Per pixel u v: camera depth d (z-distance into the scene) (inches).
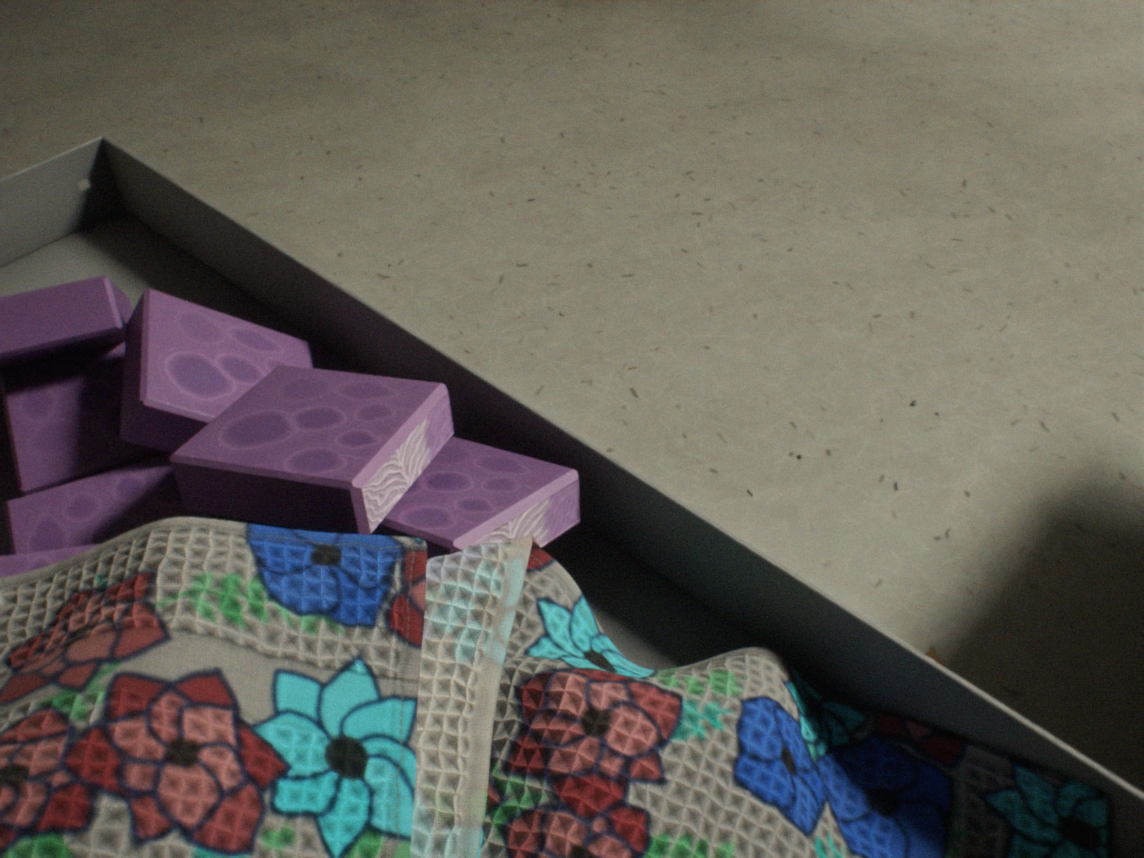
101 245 23.44
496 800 12.81
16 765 10.67
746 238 32.97
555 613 15.21
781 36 42.96
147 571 12.89
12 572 14.43
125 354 18.24
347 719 12.76
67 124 36.73
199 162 35.21
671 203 34.22
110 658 11.83
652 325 29.89
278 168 35.07
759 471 26.08
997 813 14.45
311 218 33.10
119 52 40.56
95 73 39.35
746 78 40.34
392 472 15.32
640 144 36.73
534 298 30.60
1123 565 24.31
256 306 22.09
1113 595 23.71
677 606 17.08
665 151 36.45
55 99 37.93
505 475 16.64
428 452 16.35
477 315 29.99
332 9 43.62
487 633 14.09
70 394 18.70
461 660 13.88
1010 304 31.02
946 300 31.07
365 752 12.62
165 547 13.13
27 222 22.76
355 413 16.09
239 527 13.81
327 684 12.89
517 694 13.62
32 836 10.08
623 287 31.07
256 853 11.16
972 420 27.55
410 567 13.98
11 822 10.14
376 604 13.60
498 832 12.56
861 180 35.51
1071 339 29.97
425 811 12.63
